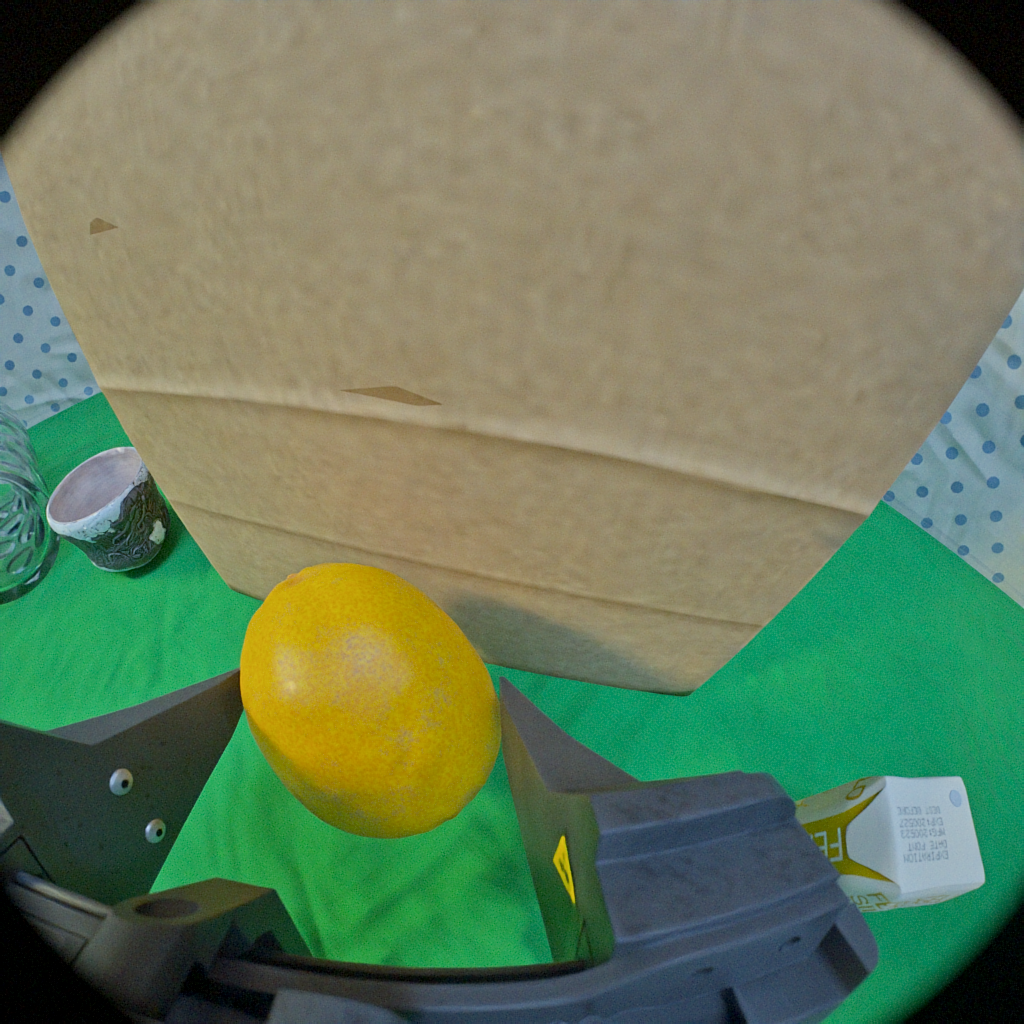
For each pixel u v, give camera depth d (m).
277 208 0.068
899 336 0.062
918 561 0.284
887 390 0.071
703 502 0.106
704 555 0.121
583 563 0.136
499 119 0.053
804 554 0.113
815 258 0.058
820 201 0.051
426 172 0.061
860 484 0.090
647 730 0.190
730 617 0.144
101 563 0.193
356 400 0.104
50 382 0.327
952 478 0.277
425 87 0.051
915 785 0.081
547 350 0.085
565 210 0.063
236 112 0.053
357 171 0.062
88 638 0.183
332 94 0.052
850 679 0.209
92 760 0.054
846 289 0.060
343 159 0.061
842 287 0.060
